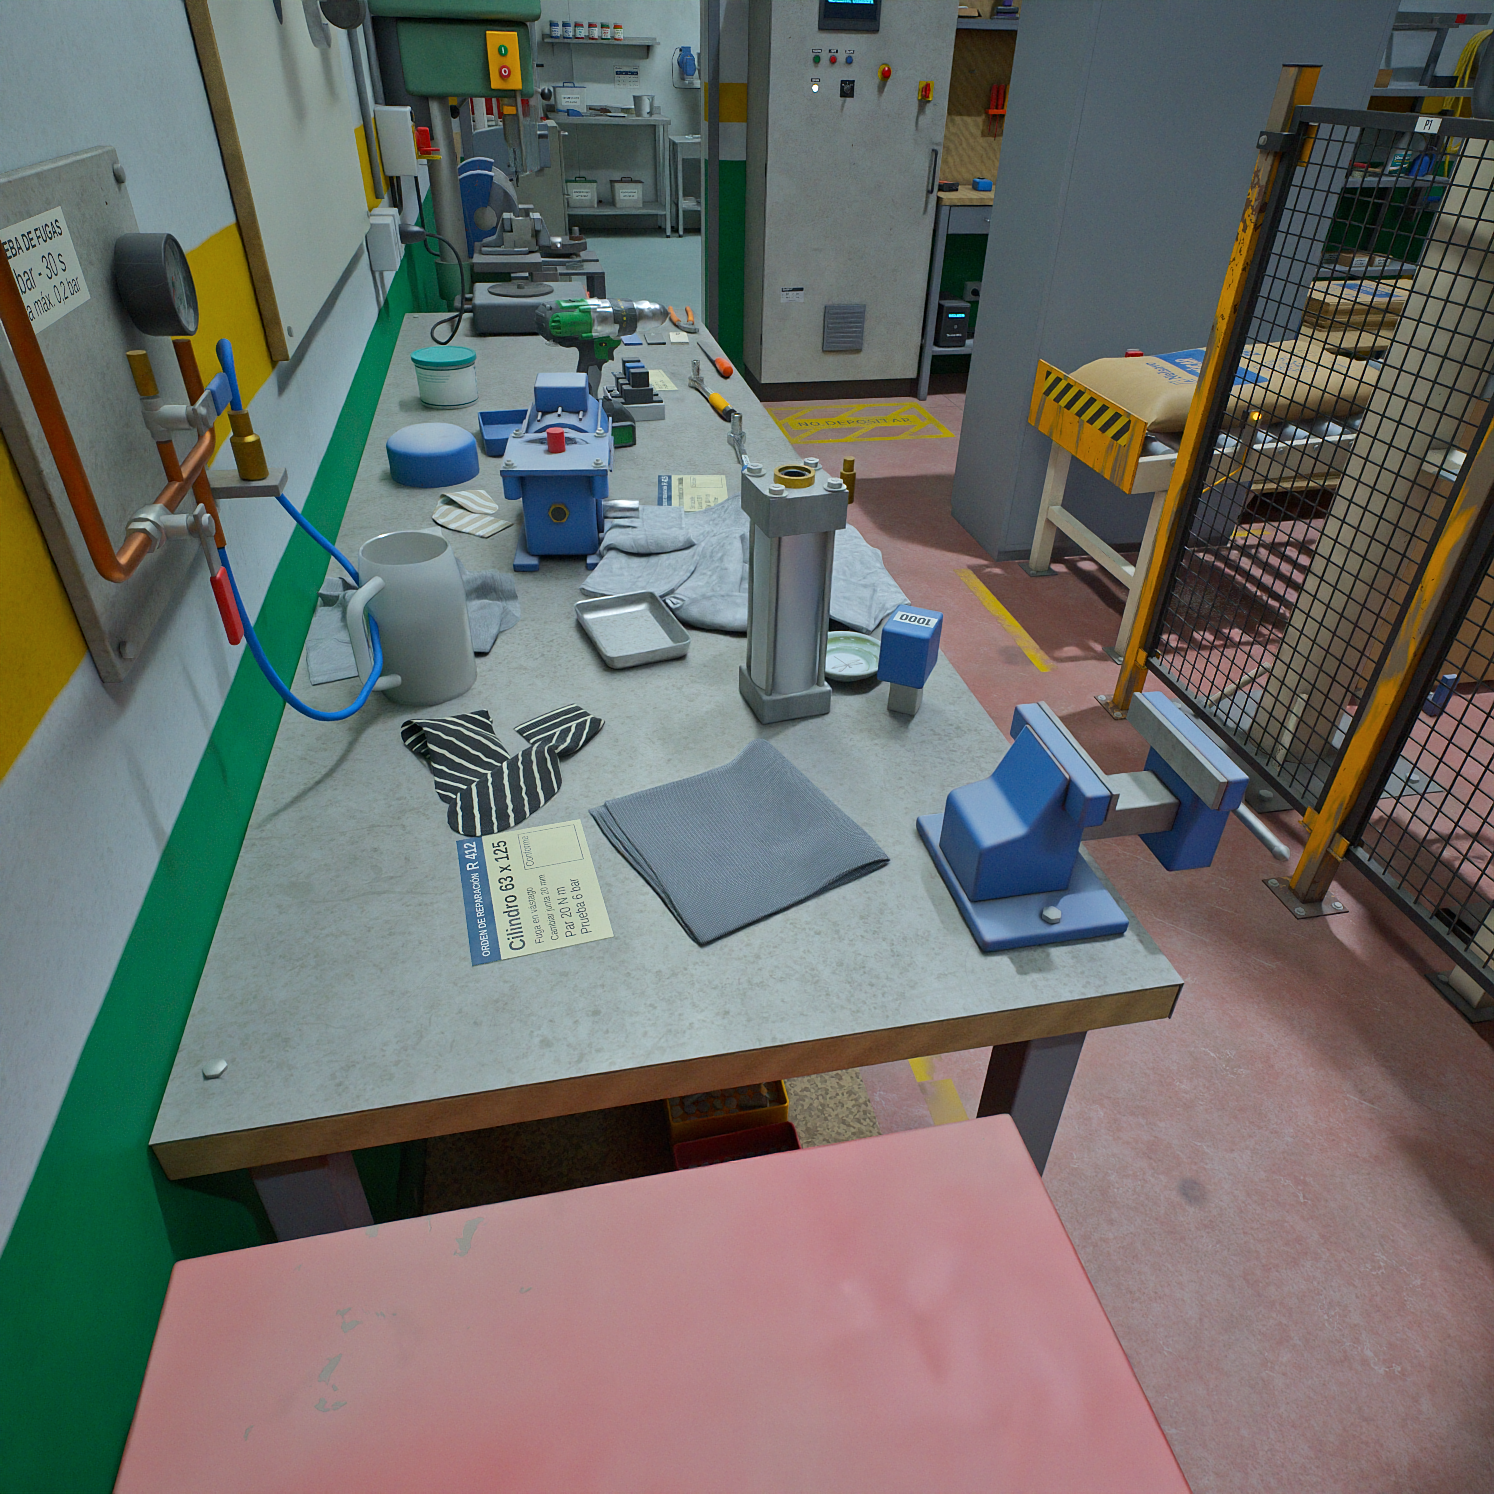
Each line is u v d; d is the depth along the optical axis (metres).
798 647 0.988
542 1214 0.577
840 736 1.008
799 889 0.814
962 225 4.707
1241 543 3.724
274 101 1.184
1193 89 2.822
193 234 0.899
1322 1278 1.492
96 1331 0.548
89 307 0.632
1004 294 3.284
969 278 5.315
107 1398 0.553
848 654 1.128
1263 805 2.417
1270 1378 1.378
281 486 0.805
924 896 0.821
